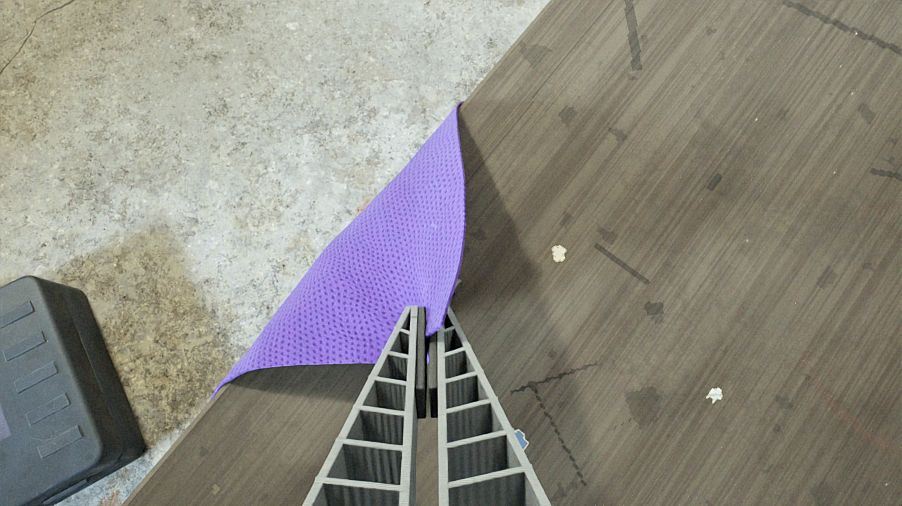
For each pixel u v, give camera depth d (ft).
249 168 3.448
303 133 3.495
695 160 0.636
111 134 3.510
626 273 0.608
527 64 0.665
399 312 0.567
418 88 3.552
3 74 3.611
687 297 0.602
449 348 0.507
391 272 0.582
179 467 0.571
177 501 0.563
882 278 0.604
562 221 0.622
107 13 3.700
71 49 3.645
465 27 3.644
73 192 3.429
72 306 3.094
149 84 3.583
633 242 0.616
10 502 2.690
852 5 0.677
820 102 0.650
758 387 0.580
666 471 0.564
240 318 3.246
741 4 0.679
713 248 0.613
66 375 2.818
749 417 0.574
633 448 0.569
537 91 0.657
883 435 0.569
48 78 3.601
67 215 3.397
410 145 3.468
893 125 0.642
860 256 0.609
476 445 0.389
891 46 0.664
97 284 3.301
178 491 0.566
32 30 3.679
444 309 0.479
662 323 0.596
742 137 0.641
